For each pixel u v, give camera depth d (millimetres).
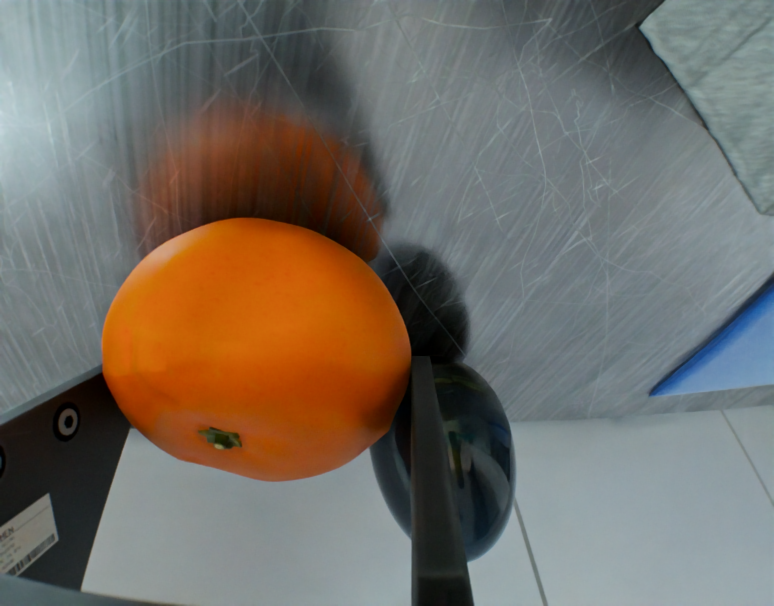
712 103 97
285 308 81
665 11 79
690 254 144
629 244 135
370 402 92
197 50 76
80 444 92
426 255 125
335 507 200
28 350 128
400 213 112
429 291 137
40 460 80
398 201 109
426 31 80
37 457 79
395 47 81
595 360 191
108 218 99
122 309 83
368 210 110
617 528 230
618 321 169
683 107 100
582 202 119
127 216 99
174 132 87
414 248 122
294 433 88
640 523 236
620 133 103
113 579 156
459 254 127
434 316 148
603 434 270
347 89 86
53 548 81
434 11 77
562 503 232
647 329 178
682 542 234
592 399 224
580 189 115
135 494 179
